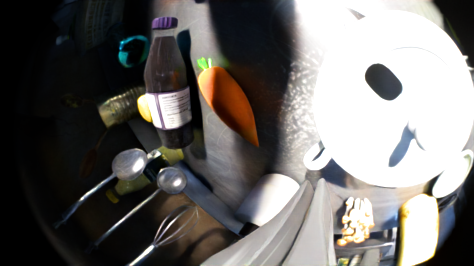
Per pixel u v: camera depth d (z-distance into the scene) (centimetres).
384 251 24.1
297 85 13.0
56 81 14.0
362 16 5.7
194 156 33.7
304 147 16.4
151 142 36.2
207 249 33.0
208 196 41.6
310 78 11.9
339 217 19.9
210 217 40.0
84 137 22.5
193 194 38.7
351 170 6.4
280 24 10.1
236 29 12.3
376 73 7.4
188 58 17.8
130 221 23.4
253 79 15.0
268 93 15.1
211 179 36.6
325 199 5.5
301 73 12.1
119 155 19.9
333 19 7.5
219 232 39.1
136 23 18.9
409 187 9.6
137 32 15.5
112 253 13.0
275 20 10.1
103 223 17.2
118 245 16.3
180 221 33.2
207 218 39.2
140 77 28.7
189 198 38.8
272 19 10.1
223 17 12.0
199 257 29.6
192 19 13.6
